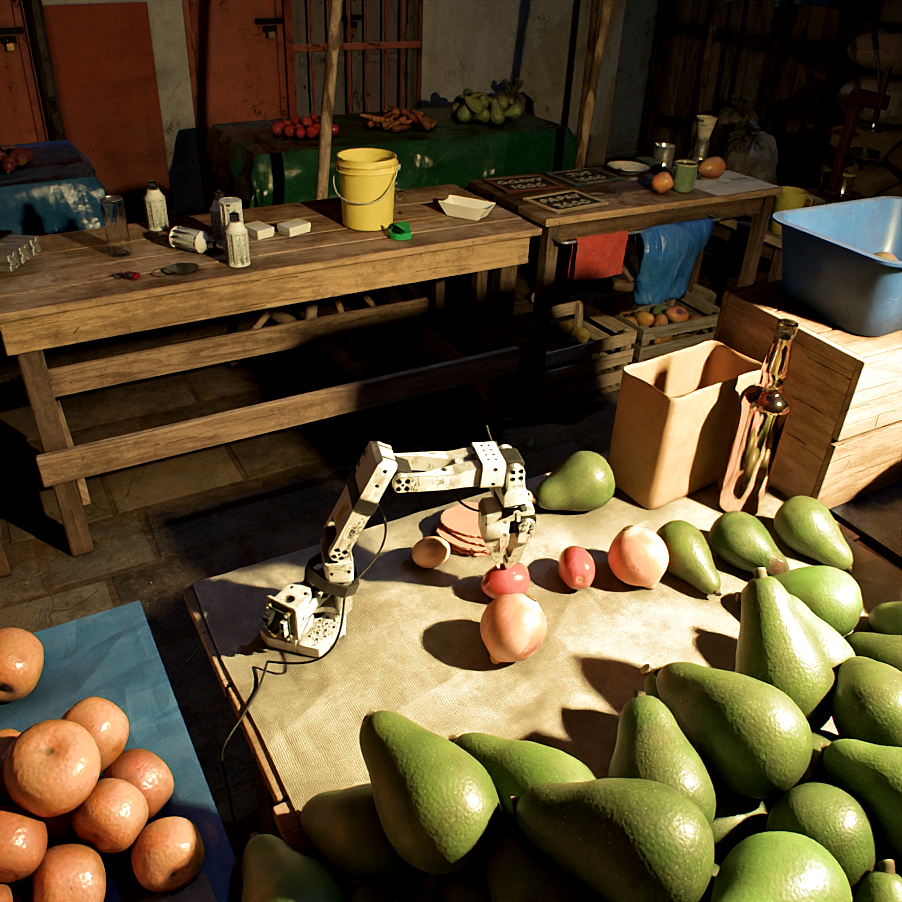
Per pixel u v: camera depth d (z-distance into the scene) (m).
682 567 1.093
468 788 0.648
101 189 3.088
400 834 0.639
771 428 1.155
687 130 5.893
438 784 0.644
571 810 0.606
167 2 4.219
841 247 1.125
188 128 4.598
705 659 1.001
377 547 1.156
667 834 0.564
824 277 1.188
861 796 0.683
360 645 0.999
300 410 2.349
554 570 1.131
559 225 2.540
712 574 1.081
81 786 0.686
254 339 2.696
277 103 4.818
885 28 3.607
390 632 1.020
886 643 0.933
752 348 1.289
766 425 1.153
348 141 3.768
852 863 0.638
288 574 1.101
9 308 1.820
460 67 5.243
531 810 0.629
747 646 0.854
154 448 2.172
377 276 2.255
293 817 0.805
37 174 3.075
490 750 0.729
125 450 2.132
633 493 1.268
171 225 2.340
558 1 5.348
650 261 2.668
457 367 2.566
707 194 2.817
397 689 0.945
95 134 4.357
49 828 0.720
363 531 1.184
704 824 0.583
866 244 1.367
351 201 2.307
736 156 4.484
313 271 2.150
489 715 0.918
